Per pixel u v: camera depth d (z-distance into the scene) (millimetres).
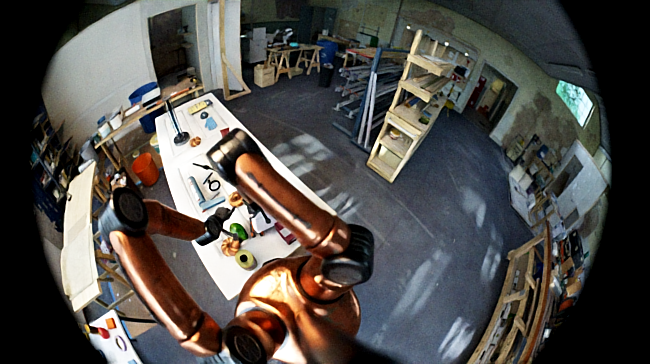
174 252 1239
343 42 4827
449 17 3303
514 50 2266
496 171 2948
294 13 6218
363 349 58
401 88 1581
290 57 5449
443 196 2216
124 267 128
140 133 2211
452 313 1096
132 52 1451
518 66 2419
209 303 1029
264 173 316
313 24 7111
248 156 316
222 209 605
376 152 2473
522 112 2940
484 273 1381
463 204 2154
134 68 1668
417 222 1892
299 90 3673
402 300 1266
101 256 453
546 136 2382
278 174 332
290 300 386
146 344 427
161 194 1609
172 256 1204
